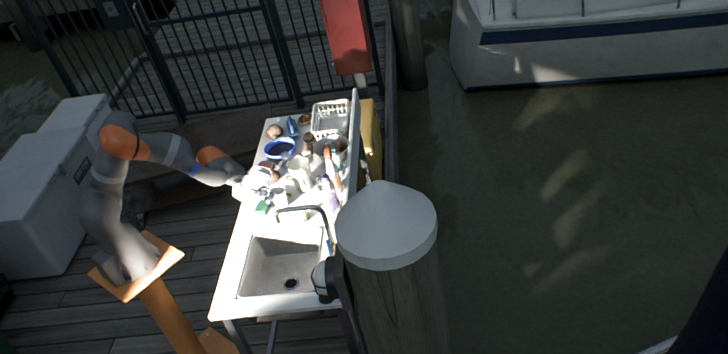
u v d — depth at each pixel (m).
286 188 3.050
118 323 3.751
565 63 5.878
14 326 3.896
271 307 2.447
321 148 3.204
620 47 5.635
